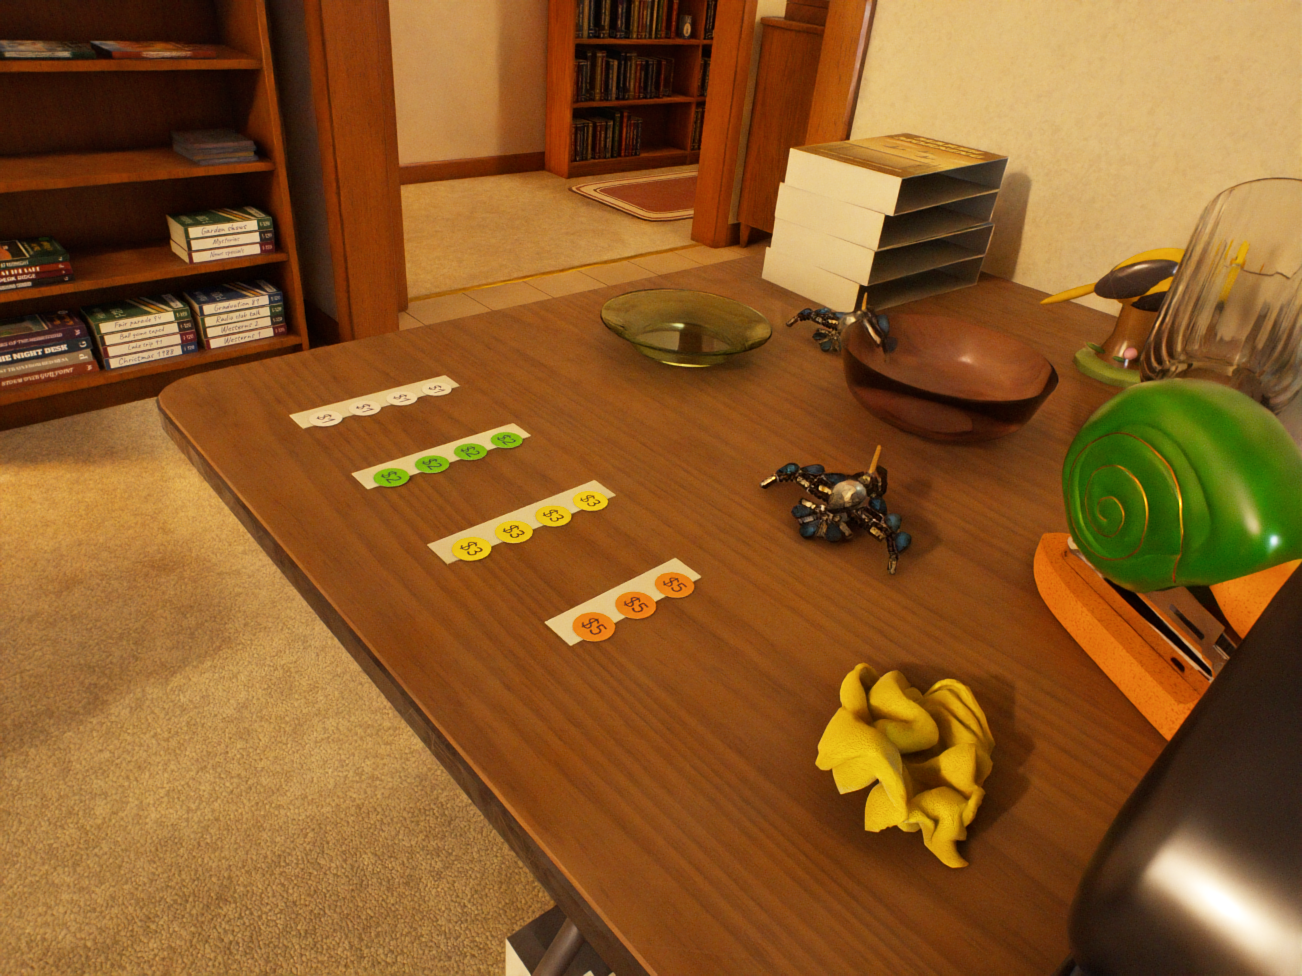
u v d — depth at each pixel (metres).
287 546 0.418
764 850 0.301
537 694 0.353
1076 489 0.410
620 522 0.461
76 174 1.699
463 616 0.388
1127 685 0.381
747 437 0.553
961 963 0.274
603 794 0.315
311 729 1.248
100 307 1.904
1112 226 0.823
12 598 1.414
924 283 0.850
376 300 2.196
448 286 2.774
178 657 1.341
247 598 1.468
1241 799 0.193
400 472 0.480
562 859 0.291
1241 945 0.185
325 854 1.086
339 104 1.921
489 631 0.381
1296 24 0.681
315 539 0.424
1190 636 0.370
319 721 1.263
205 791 1.148
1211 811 0.195
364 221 2.081
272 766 1.189
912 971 0.270
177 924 0.998
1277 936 0.182
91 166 1.755
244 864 1.067
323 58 1.861
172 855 1.067
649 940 0.271
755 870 0.295
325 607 0.390
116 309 1.903
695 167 4.549
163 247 1.981
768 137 3.145
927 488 0.520
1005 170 0.816
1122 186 0.806
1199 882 0.192
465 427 0.531
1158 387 0.370
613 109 4.203
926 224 0.806
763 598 0.418
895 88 0.940
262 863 1.067
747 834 0.306
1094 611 0.403
